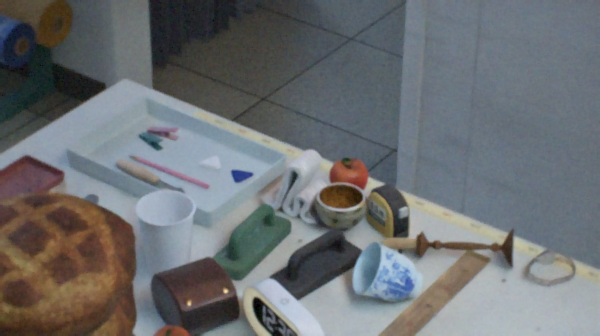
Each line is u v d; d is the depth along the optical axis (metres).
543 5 3.100
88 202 1.840
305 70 4.330
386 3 4.684
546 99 3.206
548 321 2.080
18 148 2.432
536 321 2.079
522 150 3.309
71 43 4.085
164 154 2.415
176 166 2.386
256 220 2.173
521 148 3.308
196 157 2.409
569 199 3.292
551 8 3.091
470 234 2.249
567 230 3.336
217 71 4.317
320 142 4.007
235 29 4.530
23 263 1.728
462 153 3.418
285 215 2.284
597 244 3.303
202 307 2.009
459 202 3.493
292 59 4.381
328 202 2.265
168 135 2.458
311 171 2.245
